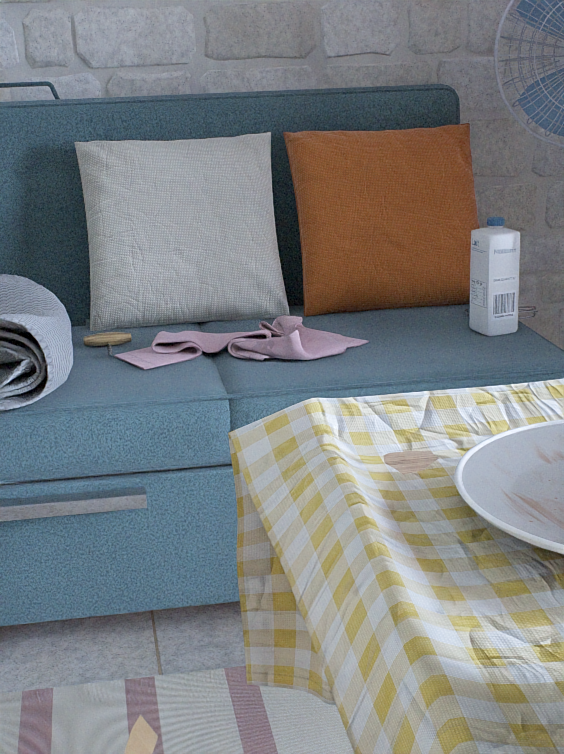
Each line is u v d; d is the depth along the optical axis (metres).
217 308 2.341
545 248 2.857
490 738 0.418
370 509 0.615
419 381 1.983
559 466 0.668
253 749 1.696
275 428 0.763
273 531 0.675
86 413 1.901
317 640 0.575
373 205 2.399
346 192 2.392
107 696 1.842
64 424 1.894
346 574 0.574
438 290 2.402
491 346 2.140
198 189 2.356
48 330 1.890
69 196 2.452
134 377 2.022
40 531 1.945
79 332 2.323
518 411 0.775
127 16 2.555
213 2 2.584
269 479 0.721
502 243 2.152
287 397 1.950
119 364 2.103
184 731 1.745
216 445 1.945
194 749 1.701
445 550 0.589
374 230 2.396
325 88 2.538
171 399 1.922
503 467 0.657
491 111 2.753
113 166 2.333
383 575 0.541
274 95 2.493
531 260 2.859
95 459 1.918
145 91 2.600
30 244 2.468
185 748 1.704
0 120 2.405
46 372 1.891
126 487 1.948
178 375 2.027
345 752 1.682
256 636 0.868
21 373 1.886
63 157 2.439
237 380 1.993
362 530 0.587
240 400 1.940
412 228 2.411
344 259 2.376
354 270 2.376
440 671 0.460
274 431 0.761
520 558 0.577
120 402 1.920
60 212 2.454
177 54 2.594
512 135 2.775
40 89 2.570
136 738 0.859
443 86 2.556
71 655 1.976
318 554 0.615
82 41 2.551
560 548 0.539
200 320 2.370
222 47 2.604
